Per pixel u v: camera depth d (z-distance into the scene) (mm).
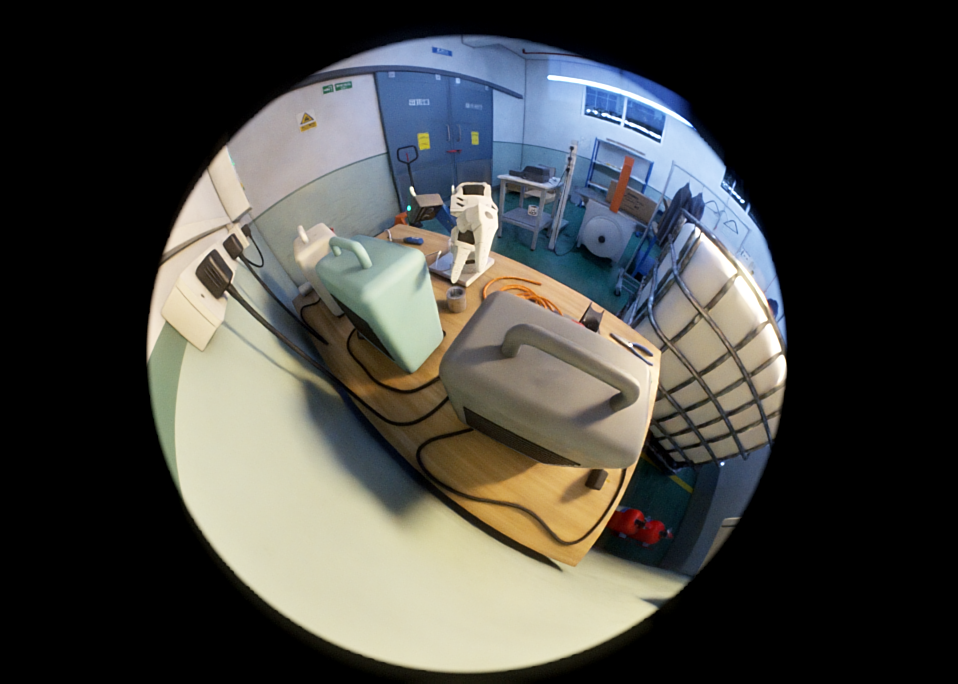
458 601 67
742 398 216
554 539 230
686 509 546
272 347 217
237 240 119
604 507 246
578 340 155
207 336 59
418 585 71
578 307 486
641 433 111
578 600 87
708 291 281
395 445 334
